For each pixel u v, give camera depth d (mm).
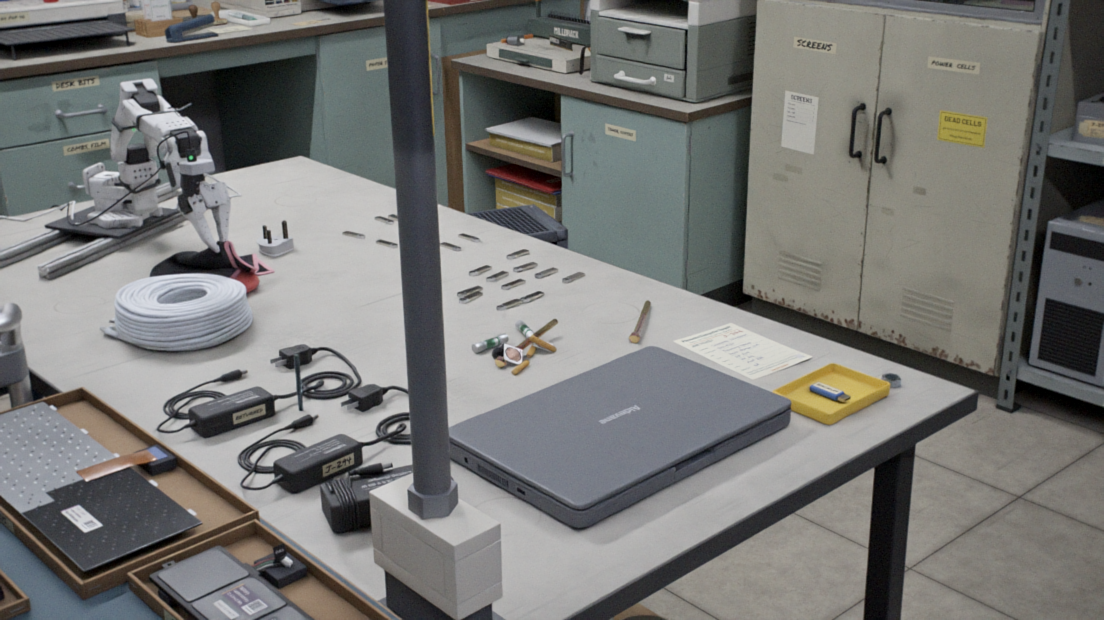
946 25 3027
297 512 1335
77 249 2037
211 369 1664
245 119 4286
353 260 2035
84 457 1309
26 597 1102
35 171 3385
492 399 1568
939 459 2966
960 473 2907
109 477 1270
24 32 3444
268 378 1635
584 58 3941
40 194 3409
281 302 1874
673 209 3589
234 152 4402
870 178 3292
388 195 2353
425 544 1086
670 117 3493
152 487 1250
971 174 3075
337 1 3931
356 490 1304
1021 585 2515
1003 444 3030
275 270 1998
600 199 3801
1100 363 2995
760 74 3457
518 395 1577
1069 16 2930
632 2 3786
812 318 3602
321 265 2016
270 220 2226
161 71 3559
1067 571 2558
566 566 1234
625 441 1397
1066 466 2935
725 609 2444
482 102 4253
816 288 3499
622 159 3688
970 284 3153
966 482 2871
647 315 1807
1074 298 2998
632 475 1329
